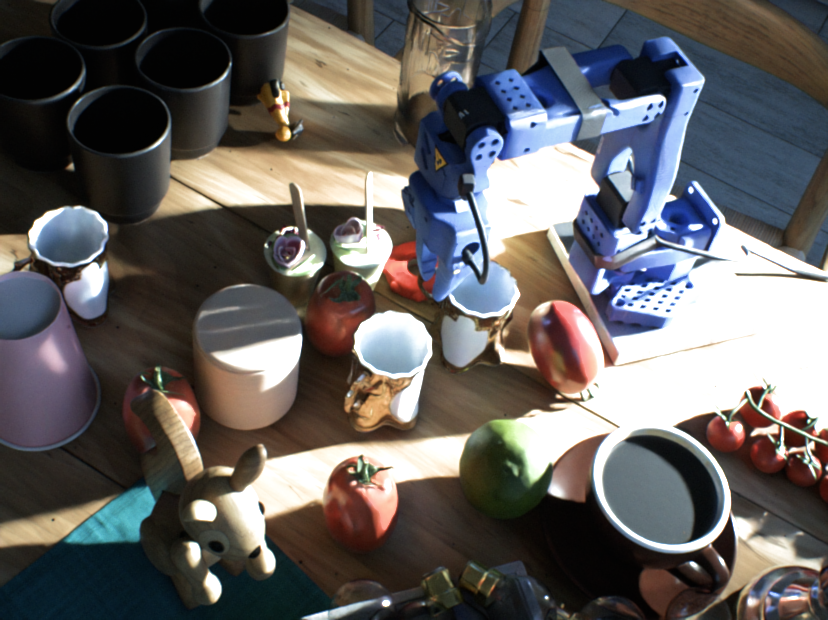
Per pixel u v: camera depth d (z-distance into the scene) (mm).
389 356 882
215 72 1017
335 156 1049
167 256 948
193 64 1021
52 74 988
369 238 905
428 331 934
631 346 936
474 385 909
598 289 930
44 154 958
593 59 770
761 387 908
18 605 746
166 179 950
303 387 886
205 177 1010
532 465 789
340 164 1043
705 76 2456
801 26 1354
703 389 939
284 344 802
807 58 1350
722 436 882
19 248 932
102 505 800
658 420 913
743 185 2255
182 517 639
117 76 993
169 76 1025
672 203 944
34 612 745
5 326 755
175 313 913
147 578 770
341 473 760
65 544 777
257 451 659
